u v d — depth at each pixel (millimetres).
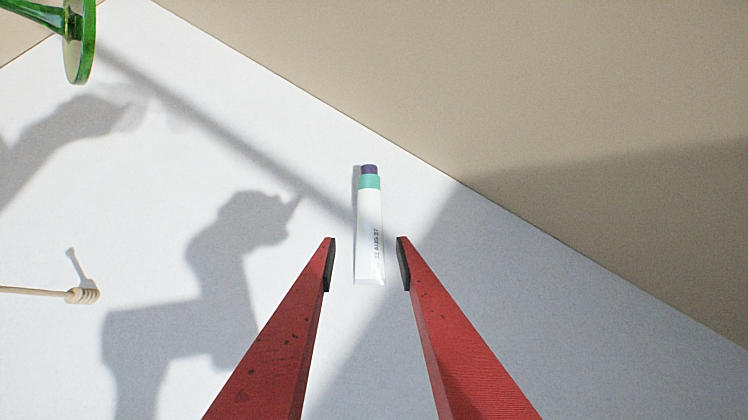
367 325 357
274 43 425
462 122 331
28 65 489
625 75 205
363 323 358
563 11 196
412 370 341
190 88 479
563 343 355
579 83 226
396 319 360
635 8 175
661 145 227
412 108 362
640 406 333
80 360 337
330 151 443
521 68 243
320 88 449
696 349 355
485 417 57
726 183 222
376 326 357
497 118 298
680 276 324
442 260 387
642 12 175
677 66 185
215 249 386
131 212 402
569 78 228
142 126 451
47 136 441
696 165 224
